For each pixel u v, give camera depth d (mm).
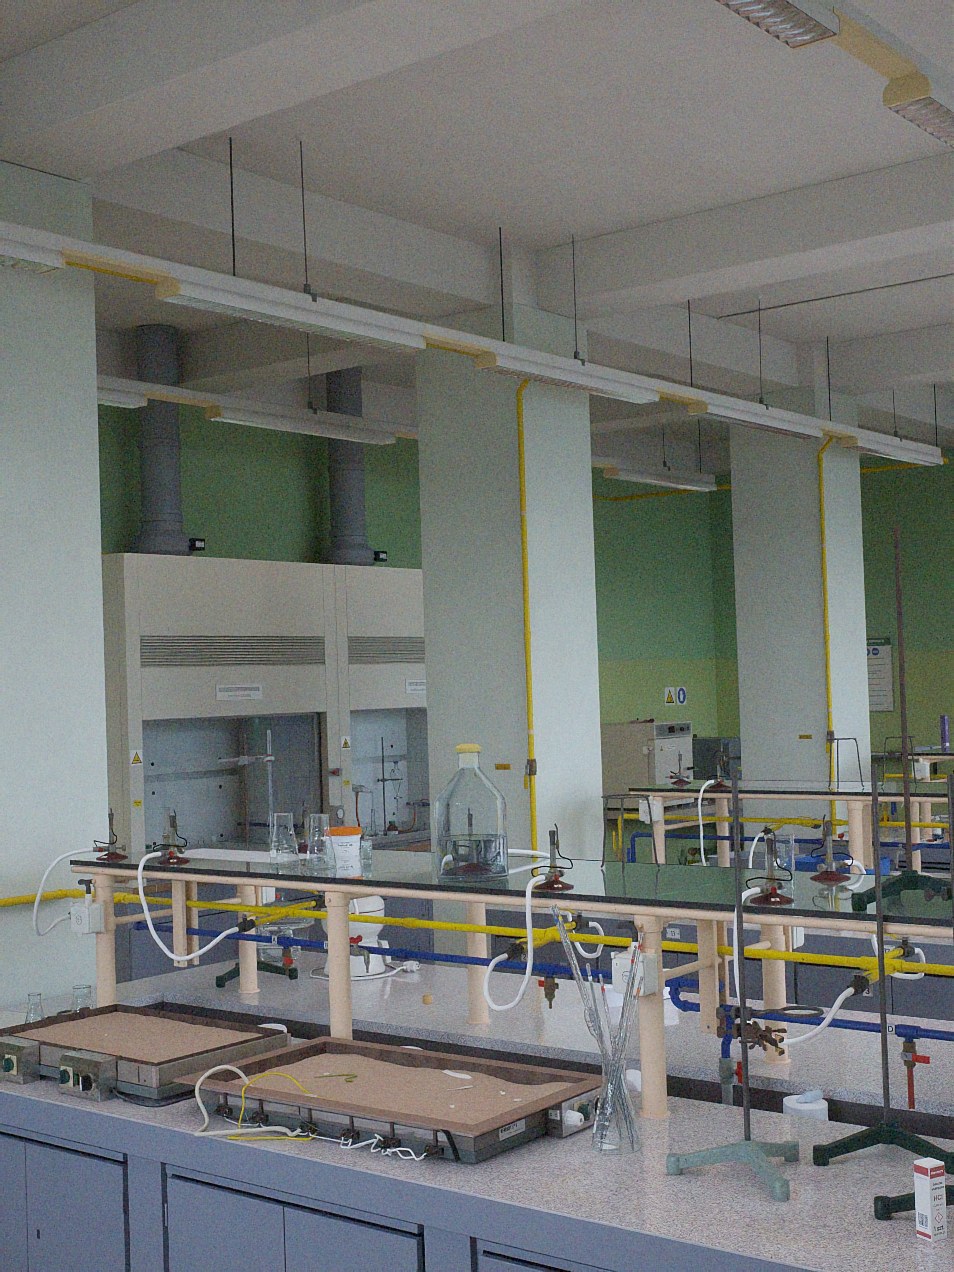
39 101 4984
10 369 5224
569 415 7716
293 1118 3503
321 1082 3719
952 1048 4081
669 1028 4421
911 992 5744
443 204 6771
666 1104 3543
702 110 5748
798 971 6021
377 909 5400
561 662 7581
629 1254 2820
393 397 10810
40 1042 4061
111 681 7973
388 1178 3171
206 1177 3536
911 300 8801
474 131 5890
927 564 12830
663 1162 3197
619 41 5104
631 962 3228
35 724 5244
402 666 9520
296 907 4737
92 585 5448
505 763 7425
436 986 5150
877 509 13094
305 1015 4809
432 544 7697
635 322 8420
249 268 6677
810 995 5990
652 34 5057
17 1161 3963
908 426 11570
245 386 9238
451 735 7625
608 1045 4239
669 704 13403
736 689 13903
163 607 8101
